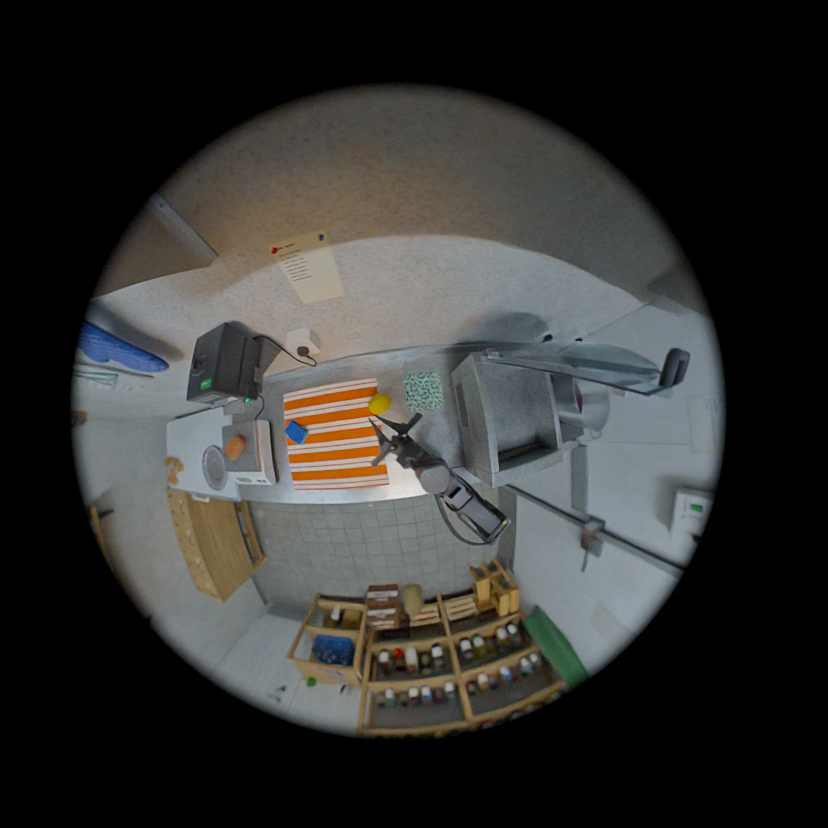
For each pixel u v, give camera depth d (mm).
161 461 683
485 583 1062
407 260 229
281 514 1381
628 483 324
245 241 118
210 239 88
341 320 375
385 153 66
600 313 317
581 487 565
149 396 337
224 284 163
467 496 329
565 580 478
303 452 596
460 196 115
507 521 325
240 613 766
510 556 1088
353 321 390
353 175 85
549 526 718
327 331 408
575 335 444
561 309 344
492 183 90
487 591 1045
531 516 907
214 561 688
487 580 1067
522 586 894
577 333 432
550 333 432
